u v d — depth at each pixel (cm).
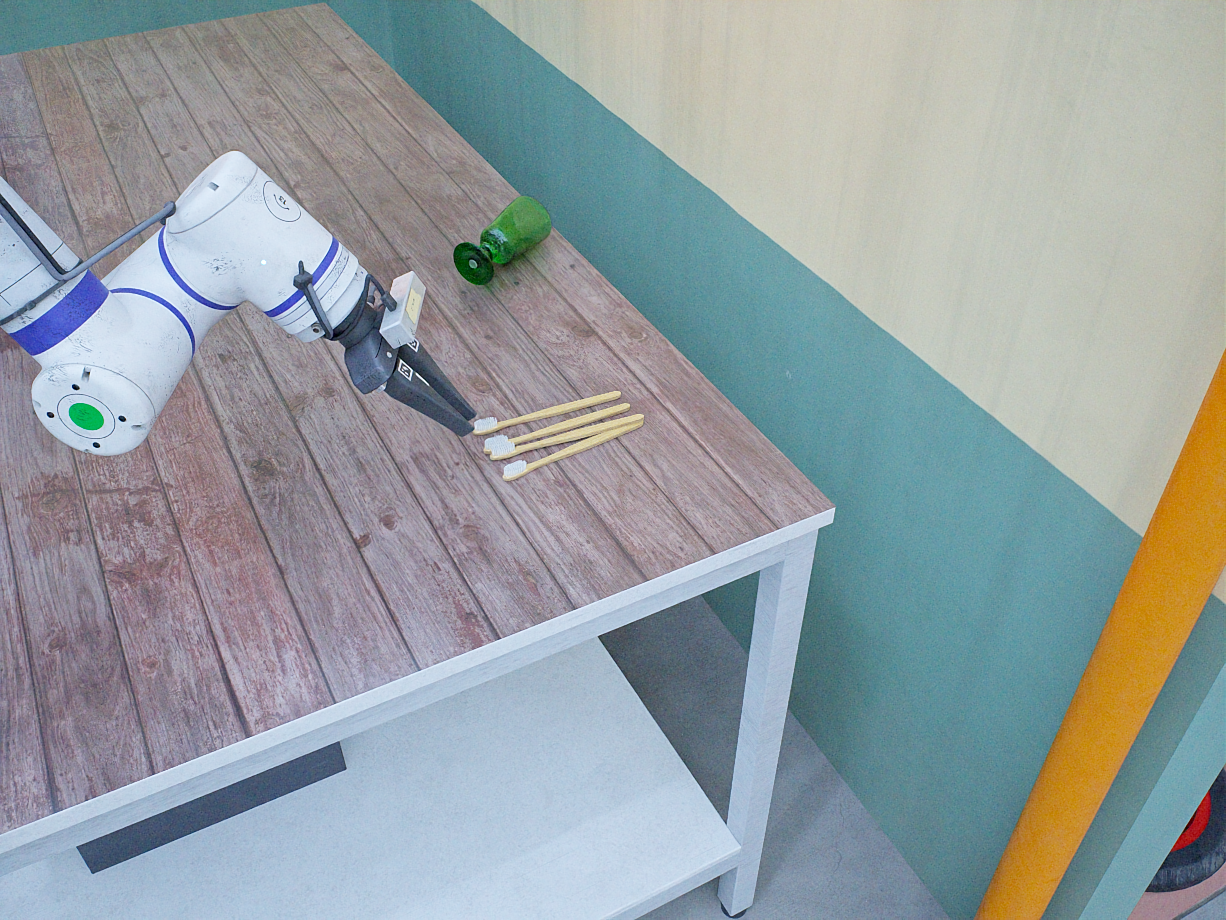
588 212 227.3
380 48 318.9
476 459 126.8
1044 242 118.7
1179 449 110.6
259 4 296.5
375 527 118.1
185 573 112.7
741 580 213.0
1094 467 121.8
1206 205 99.8
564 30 211.8
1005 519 137.9
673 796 169.6
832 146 147.3
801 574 127.5
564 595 110.8
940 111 127.0
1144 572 106.8
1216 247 100.1
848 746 193.4
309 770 168.4
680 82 178.3
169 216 96.0
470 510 120.2
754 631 136.9
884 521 162.6
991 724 153.2
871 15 132.7
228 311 106.7
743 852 164.6
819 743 203.3
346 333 108.0
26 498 121.1
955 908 176.5
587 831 164.9
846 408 162.9
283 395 135.8
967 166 125.8
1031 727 145.3
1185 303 104.9
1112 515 121.4
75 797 92.6
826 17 140.4
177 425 131.1
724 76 166.0
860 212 146.1
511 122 251.7
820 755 202.8
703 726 207.6
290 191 177.4
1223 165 97.1
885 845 188.9
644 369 140.5
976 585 147.2
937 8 122.6
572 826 165.5
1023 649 142.1
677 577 114.4
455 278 157.1
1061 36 108.6
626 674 216.9
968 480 142.3
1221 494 96.9
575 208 232.8
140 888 157.1
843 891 182.4
